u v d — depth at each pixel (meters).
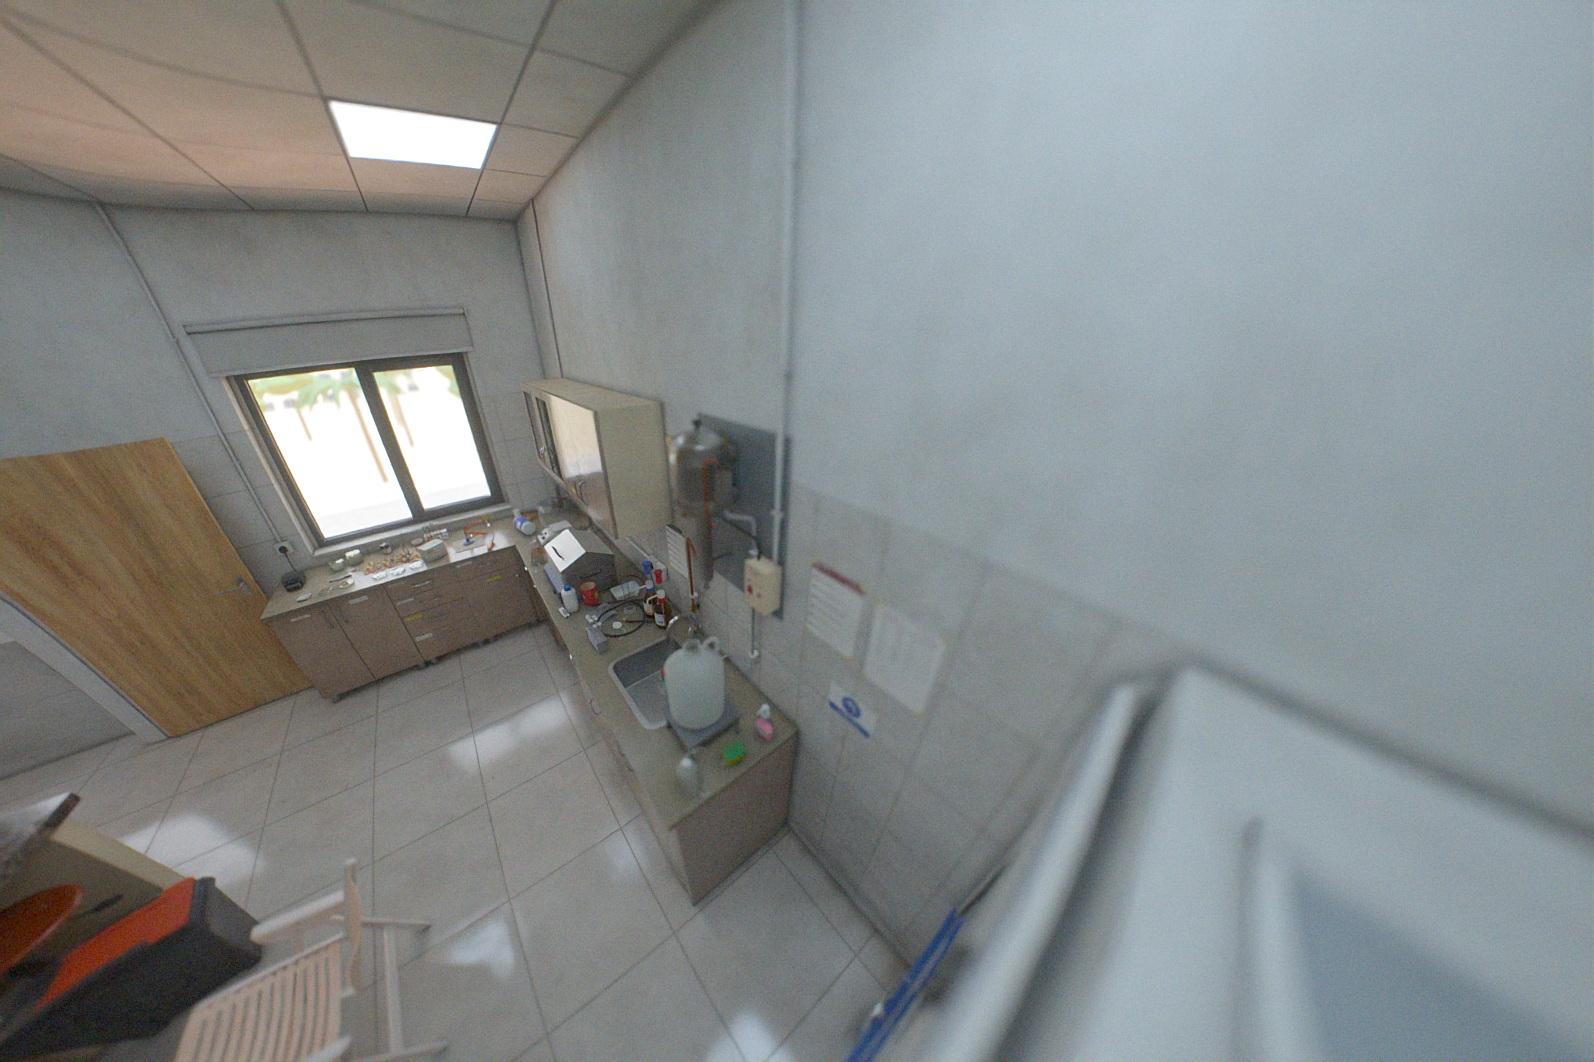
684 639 2.144
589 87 1.216
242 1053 1.014
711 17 0.875
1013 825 0.929
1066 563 0.685
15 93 0.963
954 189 0.632
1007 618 0.806
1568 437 0.274
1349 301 0.337
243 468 2.296
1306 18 0.303
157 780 2.034
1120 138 0.443
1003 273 0.622
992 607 0.827
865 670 1.213
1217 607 0.521
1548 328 0.269
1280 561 0.449
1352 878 0.269
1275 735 0.430
